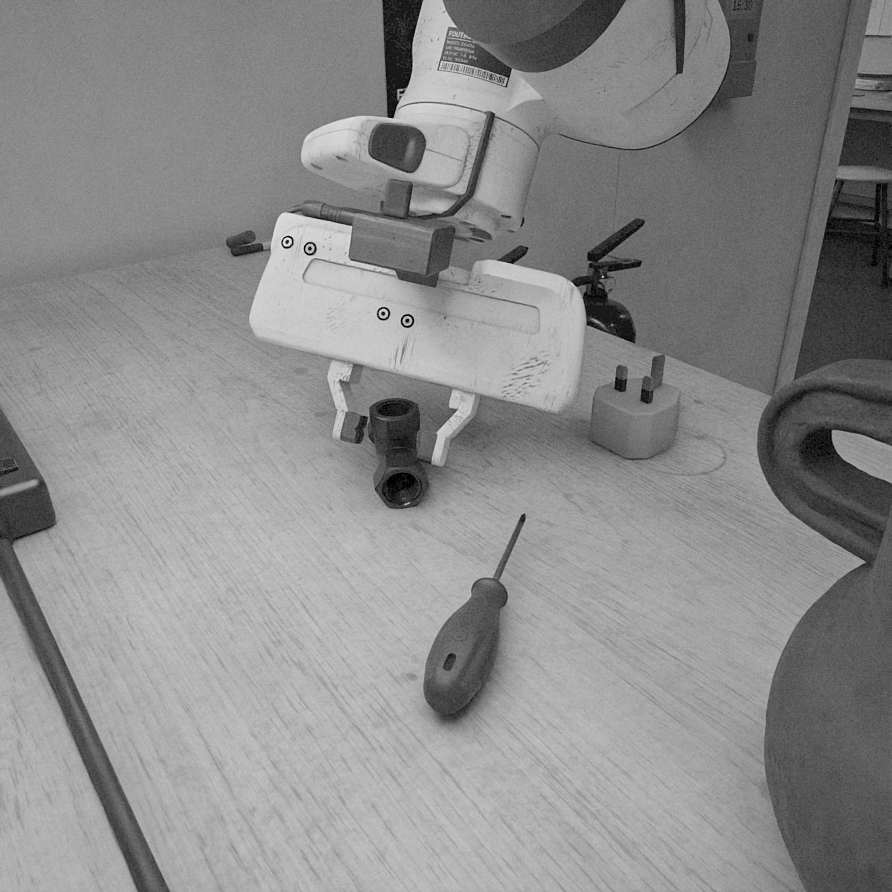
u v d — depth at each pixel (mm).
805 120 1686
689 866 277
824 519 282
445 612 394
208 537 452
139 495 491
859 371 261
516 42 344
